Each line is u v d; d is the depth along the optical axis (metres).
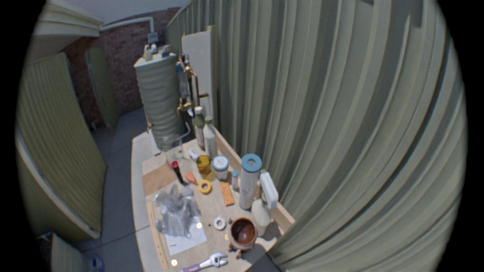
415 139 0.124
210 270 0.343
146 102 1.399
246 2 0.450
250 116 0.693
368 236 0.261
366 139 0.259
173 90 1.539
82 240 0.543
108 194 1.160
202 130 0.721
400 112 0.151
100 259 0.526
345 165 0.332
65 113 0.571
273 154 0.626
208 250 0.398
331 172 0.360
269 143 0.628
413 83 0.101
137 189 1.356
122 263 0.656
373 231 0.245
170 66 1.382
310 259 0.558
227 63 0.728
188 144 0.831
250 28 0.494
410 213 0.128
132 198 1.244
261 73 0.506
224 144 0.706
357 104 0.247
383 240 0.203
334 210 0.384
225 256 0.379
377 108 0.215
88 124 2.009
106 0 1.137
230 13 0.561
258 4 0.410
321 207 0.446
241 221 0.345
